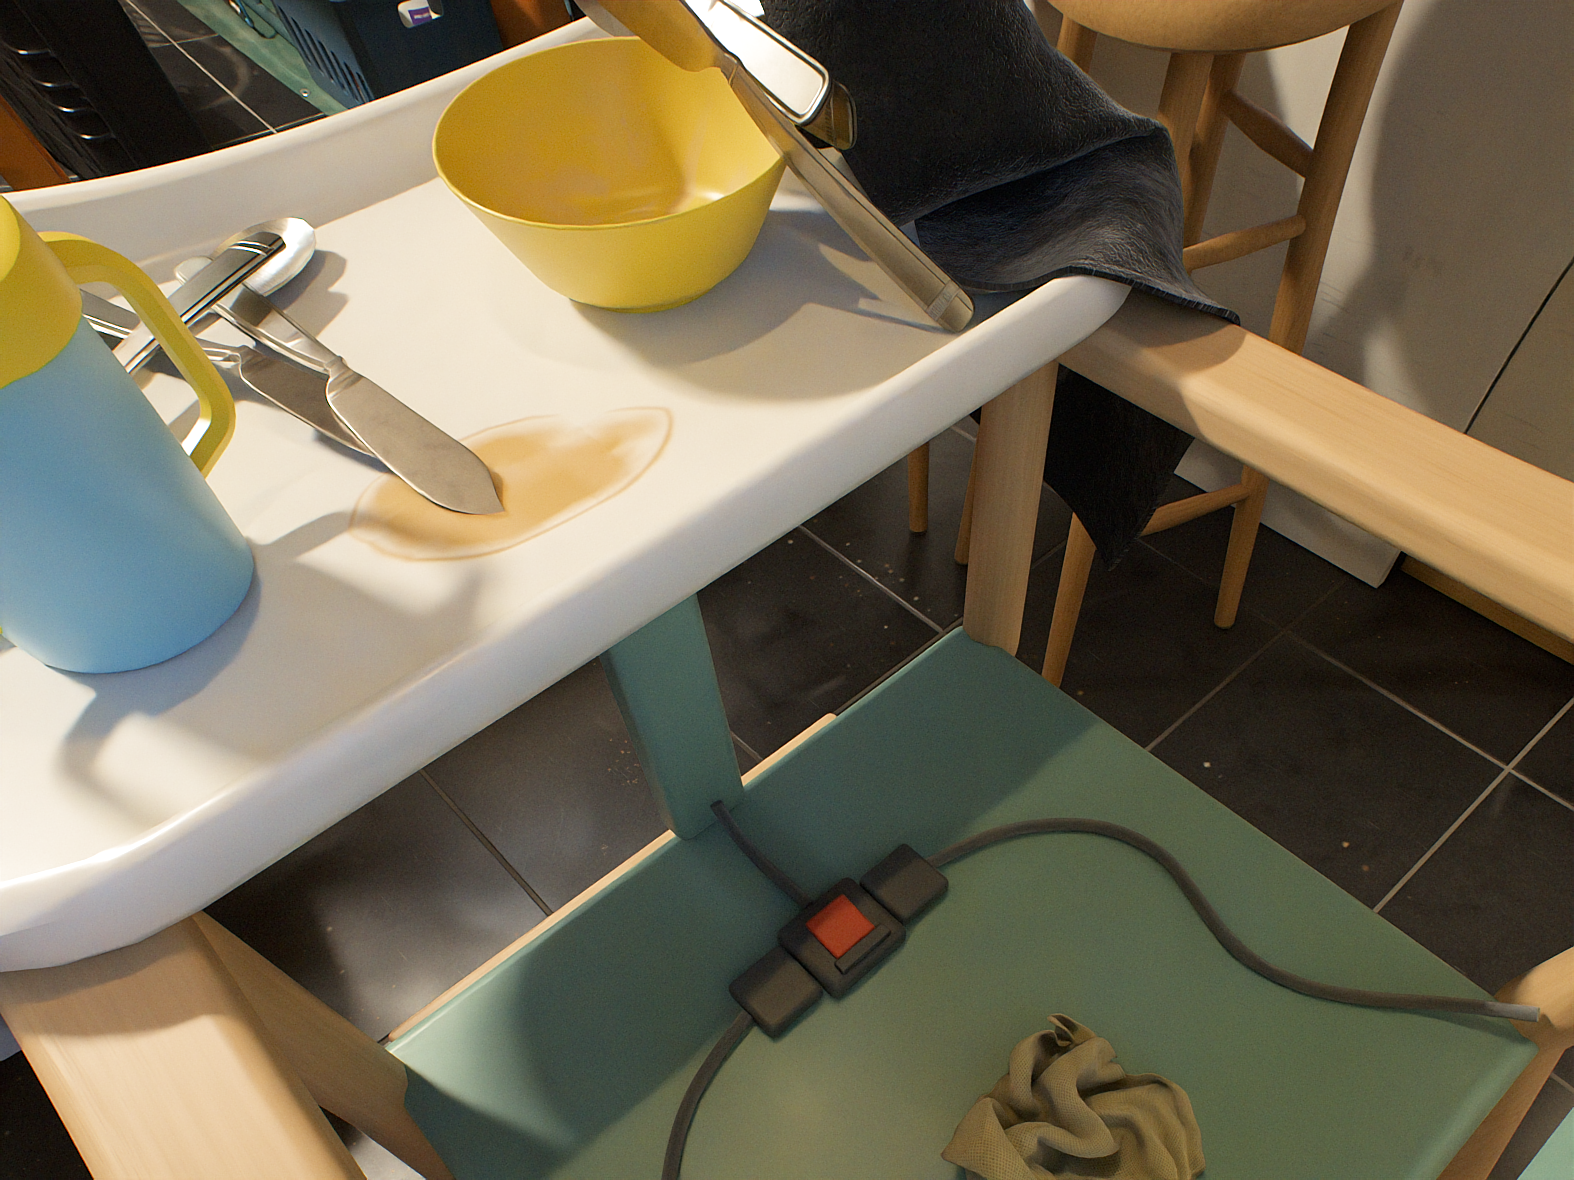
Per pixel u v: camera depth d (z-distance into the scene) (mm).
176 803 244
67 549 235
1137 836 448
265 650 269
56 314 217
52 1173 978
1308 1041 403
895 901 430
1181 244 347
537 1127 398
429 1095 406
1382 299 1072
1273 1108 390
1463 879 1077
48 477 224
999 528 453
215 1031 223
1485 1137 481
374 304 351
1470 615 1266
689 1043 413
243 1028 225
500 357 332
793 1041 411
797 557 1369
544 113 349
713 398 317
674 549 264
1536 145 929
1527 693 1200
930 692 503
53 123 1723
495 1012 424
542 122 349
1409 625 1262
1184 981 418
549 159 353
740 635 1301
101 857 218
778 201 375
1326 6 677
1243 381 324
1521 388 1029
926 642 1283
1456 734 1174
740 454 302
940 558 1357
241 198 370
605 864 1131
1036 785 471
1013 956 427
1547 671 1215
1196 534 1359
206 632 269
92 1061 220
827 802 471
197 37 2137
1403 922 1054
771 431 307
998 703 498
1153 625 1279
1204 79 741
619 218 364
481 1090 406
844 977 412
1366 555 1271
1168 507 1078
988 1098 360
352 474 305
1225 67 904
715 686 400
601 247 298
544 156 352
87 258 244
